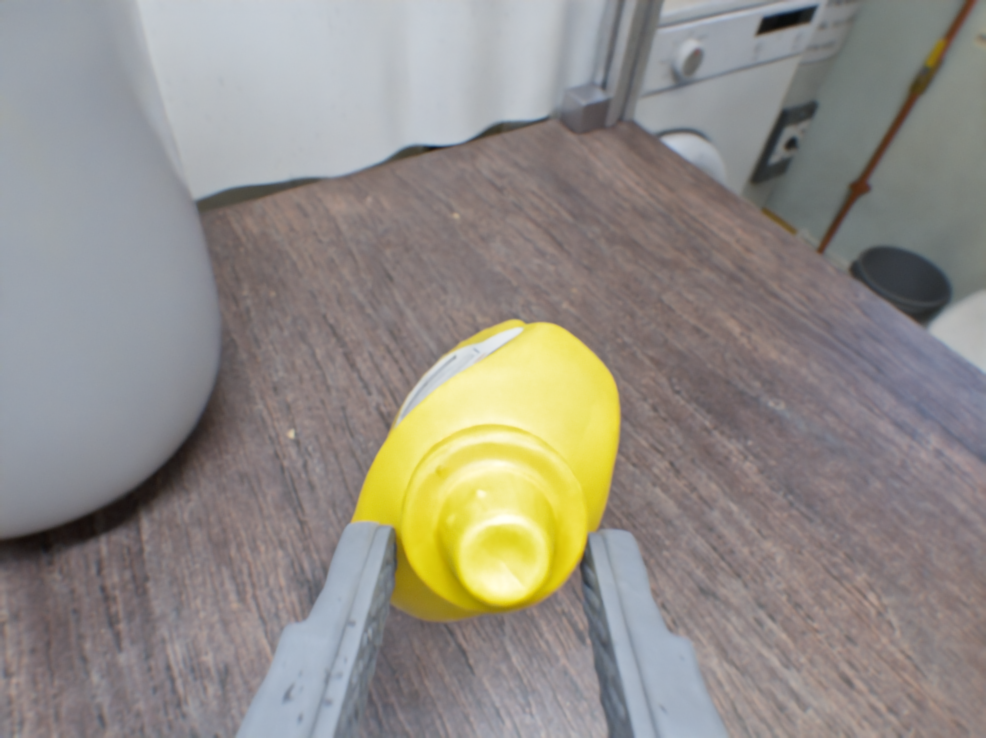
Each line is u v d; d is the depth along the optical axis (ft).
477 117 2.156
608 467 0.528
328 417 1.391
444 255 1.772
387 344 1.542
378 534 0.458
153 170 0.863
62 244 0.741
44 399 0.829
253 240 1.754
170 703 1.011
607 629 0.380
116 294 0.844
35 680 1.017
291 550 1.190
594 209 1.967
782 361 1.603
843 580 1.231
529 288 1.710
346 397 1.429
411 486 0.435
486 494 0.397
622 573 0.420
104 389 0.897
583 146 2.204
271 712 0.309
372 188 1.953
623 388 1.506
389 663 1.074
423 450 0.479
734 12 3.178
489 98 2.163
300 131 1.849
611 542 0.452
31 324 0.757
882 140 5.465
